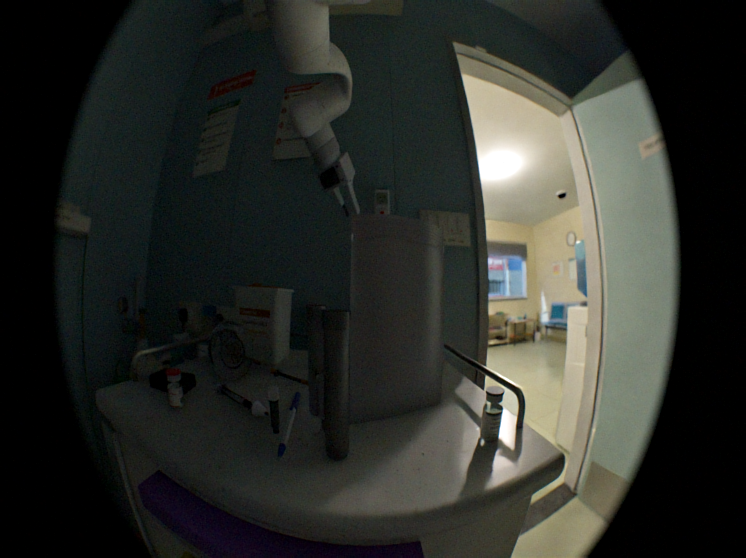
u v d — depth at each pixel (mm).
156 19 373
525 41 771
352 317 249
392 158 668
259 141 673
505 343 4618
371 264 255
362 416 243
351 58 710
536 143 1992
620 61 321
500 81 855
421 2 764
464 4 779
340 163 478
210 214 648
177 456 111
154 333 602
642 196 378
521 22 795
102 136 305
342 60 285
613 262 580
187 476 104
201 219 646
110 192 391
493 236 4912
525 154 2268
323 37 212
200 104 697
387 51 716
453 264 640
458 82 698
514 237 4921
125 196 473
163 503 82
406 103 690
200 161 663
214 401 225
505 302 4768
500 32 764
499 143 2223
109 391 122
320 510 113
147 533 94
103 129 303
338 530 105
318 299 627
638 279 423
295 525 104
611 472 364
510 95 1497
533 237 4934
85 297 292
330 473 153
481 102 1701
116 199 426
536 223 4679
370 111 684
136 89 410
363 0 161
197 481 104
